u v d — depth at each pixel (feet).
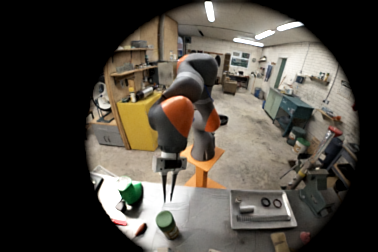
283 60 15.386
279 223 1.940
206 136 3.393
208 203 2.132
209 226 1.814
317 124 8.969
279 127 11.906
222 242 1.642
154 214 1.819
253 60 22.854
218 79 24.401
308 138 9.860
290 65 12.900
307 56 10.087
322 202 1.984
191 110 1.425
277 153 8.395
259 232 1.810
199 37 20.365
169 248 1.461
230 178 6.166
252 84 21.341
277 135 10.512
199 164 3.467
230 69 23.842
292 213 2.028
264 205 2.173
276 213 2.092
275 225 1.908
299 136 8.799
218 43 21.080
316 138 8.428
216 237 1.692
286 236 1.766
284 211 2.133
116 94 5.096
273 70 17.131
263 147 8.765
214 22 10.308
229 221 1.917
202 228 1.774
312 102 9.614
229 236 1.724
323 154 6.468
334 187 5.510
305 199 2.329
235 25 10.452
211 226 1.818
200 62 1.953
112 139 6.322
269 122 12.556
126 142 6.370
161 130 1.301
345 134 6.512
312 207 2.179
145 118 5.665
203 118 2.847
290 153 8.589
